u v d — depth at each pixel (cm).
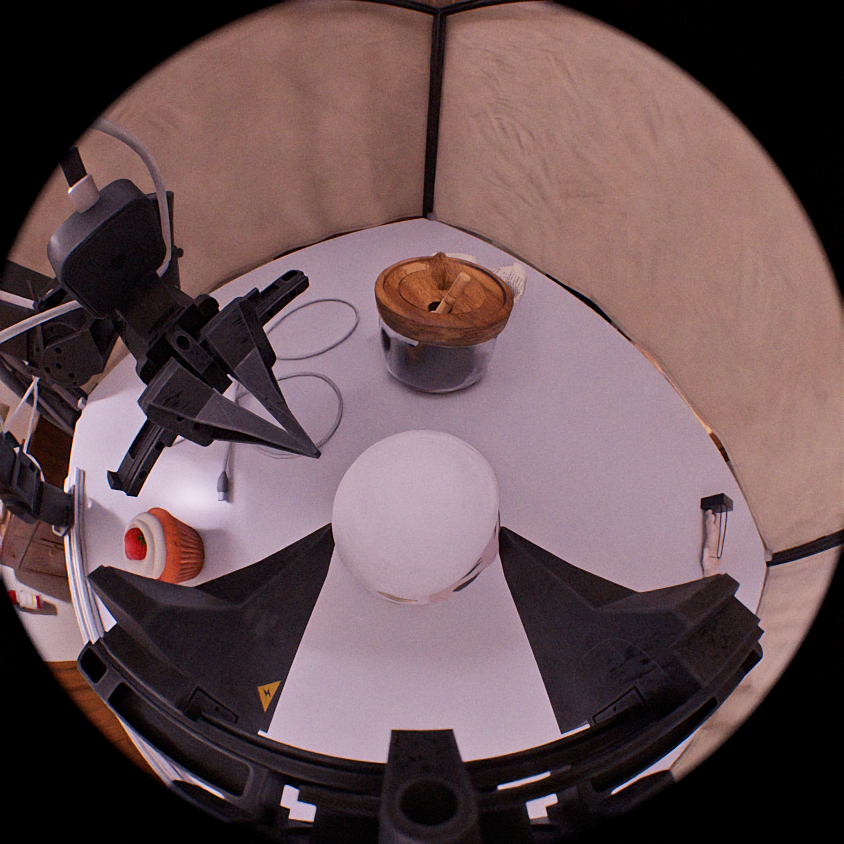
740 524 16.2
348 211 42.9
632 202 19.1
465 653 13.9
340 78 14.6
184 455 20.3
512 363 27.5
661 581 15.1
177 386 7.4
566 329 31.7
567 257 34.6
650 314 27.3
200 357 9.0
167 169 12.7
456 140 31.3
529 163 27.2
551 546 18.0
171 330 7.7
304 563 6.6
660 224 17.6
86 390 23.1
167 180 14.3
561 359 28.5
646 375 28.8
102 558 12.0
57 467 26.0
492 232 45.4
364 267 37.5
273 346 27.9
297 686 11.4
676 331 25.0
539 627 5.6
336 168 32.9
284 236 39.9
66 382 5.5
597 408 25.1
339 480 20.4
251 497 19.1
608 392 26.4
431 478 6.9
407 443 8.1
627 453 22.3
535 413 24.3
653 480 20.7
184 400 7.7
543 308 33.8
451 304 16.7
